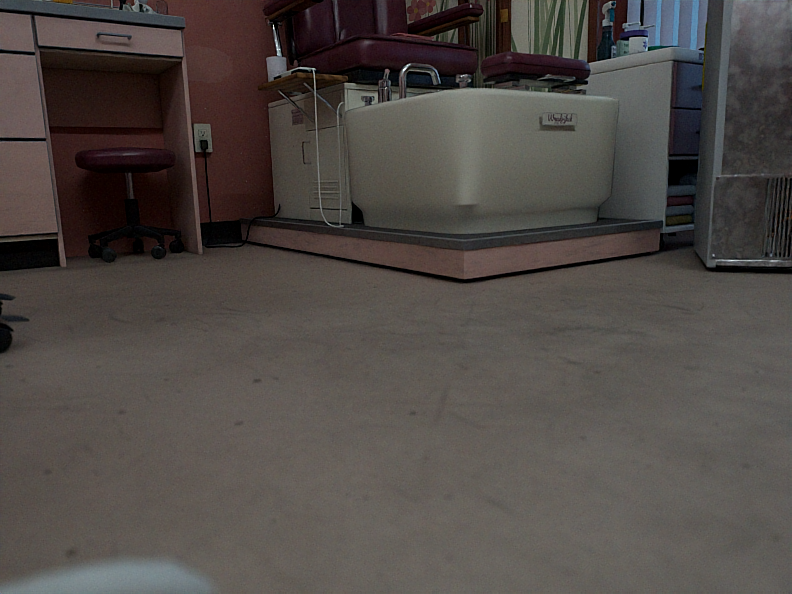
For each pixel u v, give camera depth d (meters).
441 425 0.715
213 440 0.692
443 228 1.833
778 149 1.589
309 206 2.540
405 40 2.229
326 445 0.671
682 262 1.890
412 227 1.953
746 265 1.660
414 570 0.454
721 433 0.672
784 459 0.609
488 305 1.356
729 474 0.582
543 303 1.360
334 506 0.546
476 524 0.511
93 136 2.500
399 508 0.539
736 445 0.642
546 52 2.493
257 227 2.701
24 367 0.992
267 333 1.166
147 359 1.017
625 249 1.980
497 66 1.757
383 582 0.442
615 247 1.951
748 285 1.497
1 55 1.999
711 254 1.685
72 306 1.480
